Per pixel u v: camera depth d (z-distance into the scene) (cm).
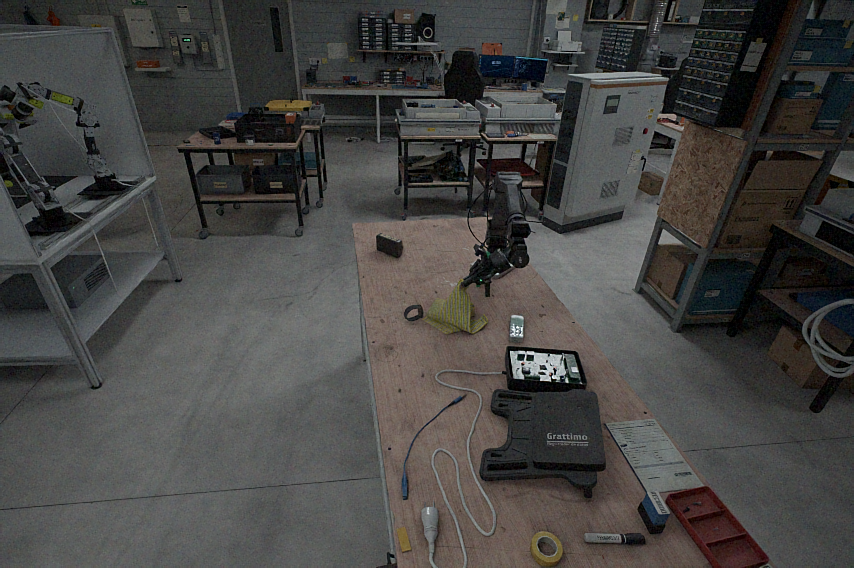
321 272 349.6
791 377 260.8
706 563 90.5
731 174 243.8
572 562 89.9
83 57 257.4
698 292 284.1
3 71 258.0
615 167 407.1
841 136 237.8
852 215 218.9
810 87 225.7
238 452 206.5
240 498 187.3
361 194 499.8
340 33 677.1
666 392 248.5
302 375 251.1
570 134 384.8
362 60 699.3
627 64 621.1
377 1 661.2
